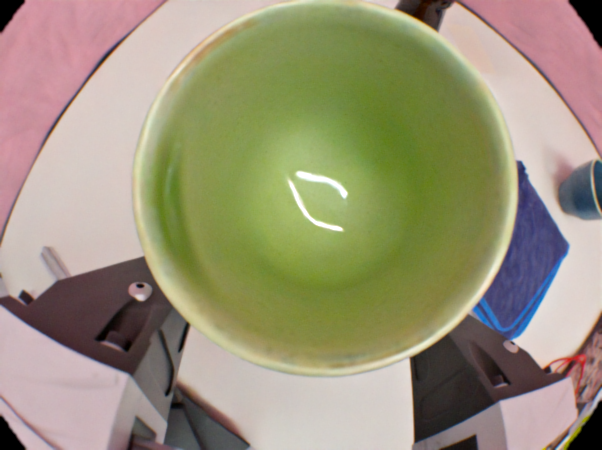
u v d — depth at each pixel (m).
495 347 0.067
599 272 0.264
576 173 0.230
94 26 0.264
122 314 0.053
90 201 0.302
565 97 0.284
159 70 0.314
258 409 0.274
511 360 0.061
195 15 0.321
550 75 0.285
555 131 0.287
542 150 0.286
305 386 0.274
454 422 0.055
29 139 0.284
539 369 0.056
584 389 0.232
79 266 0.296
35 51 0.196
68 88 0.300
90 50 0.293
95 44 0.293
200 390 0.278
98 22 0.264
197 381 0.279
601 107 0.211
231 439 0.246
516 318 0.246
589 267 0.267
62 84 0.284
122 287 0.060
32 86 0.234
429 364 0.076
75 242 0.298
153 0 0.309
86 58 0.296
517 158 0.287
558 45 0.219
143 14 0.316
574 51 0.194
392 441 0.263
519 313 0.246
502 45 0.302
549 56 0.256
